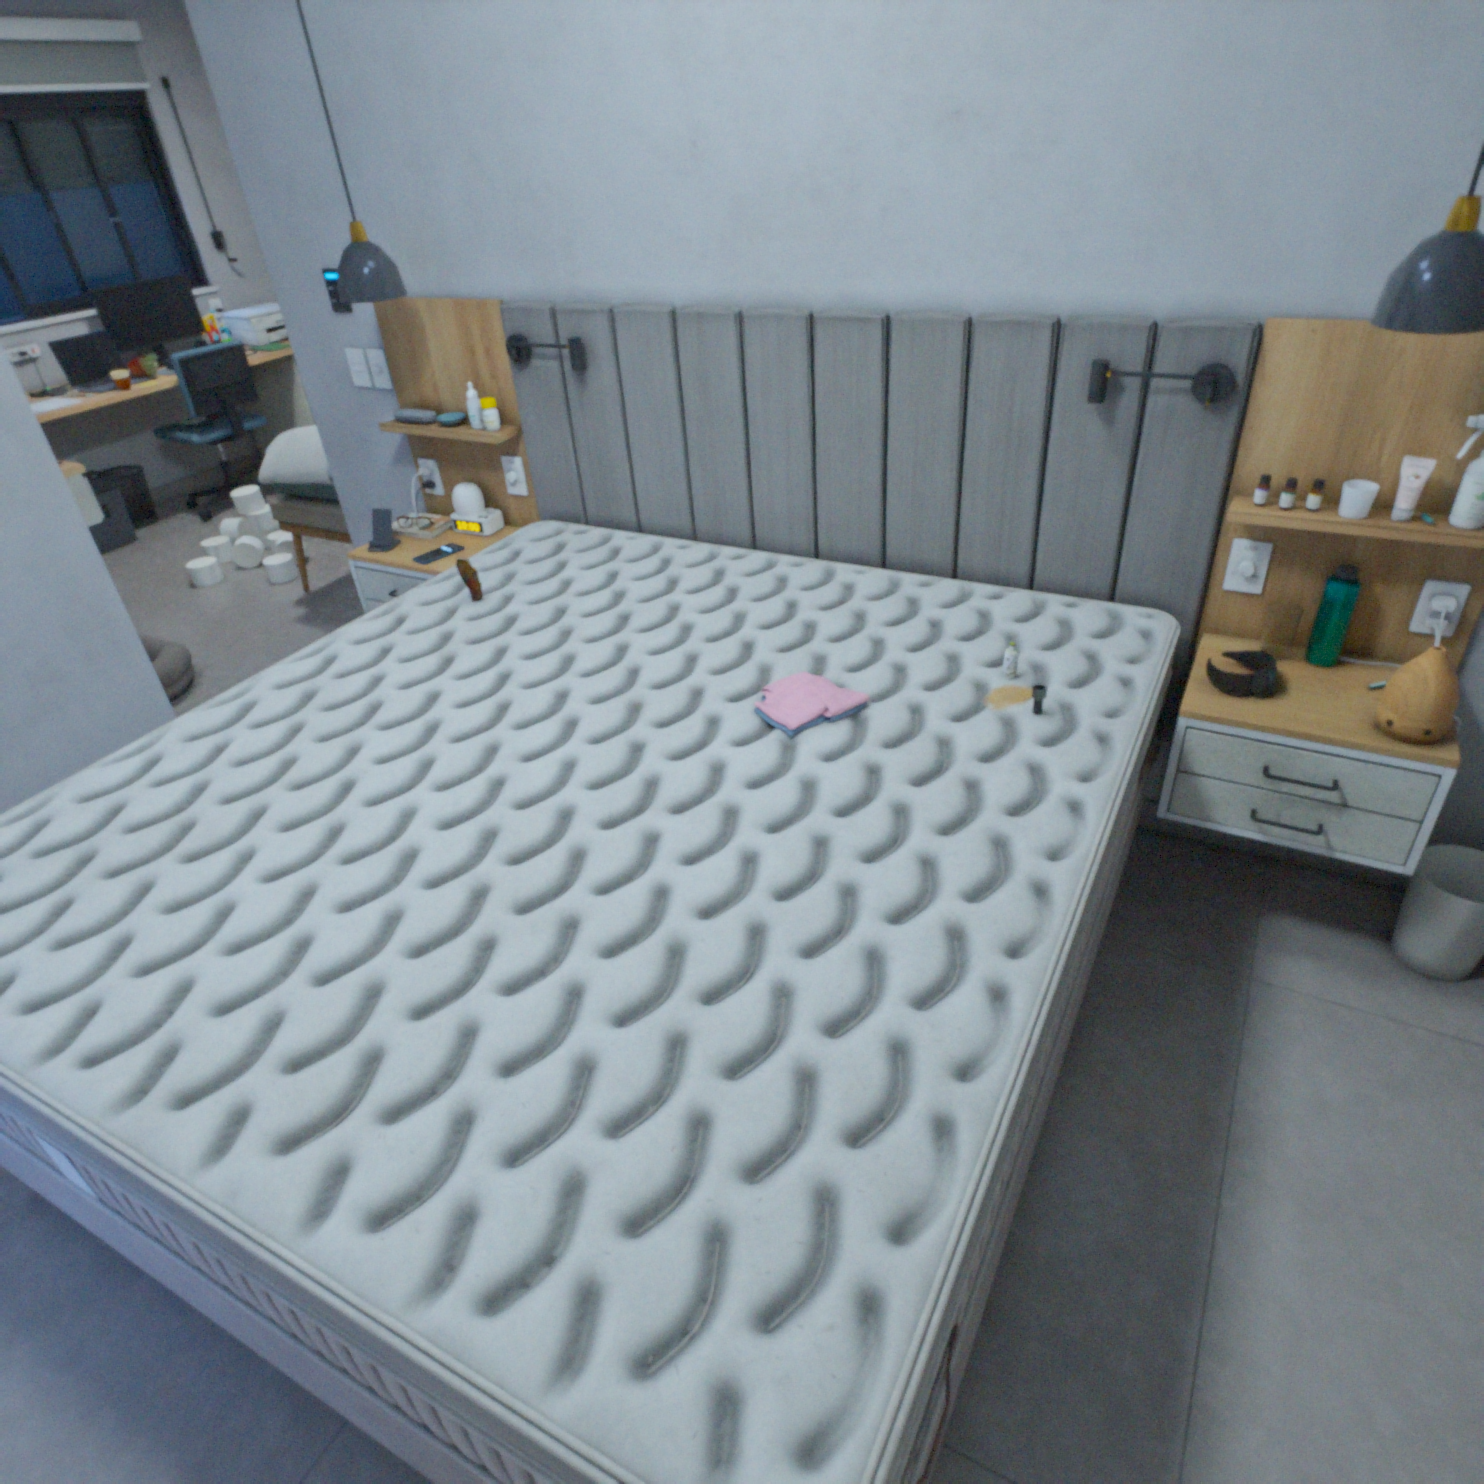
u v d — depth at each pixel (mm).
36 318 4963
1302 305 1900
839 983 1362
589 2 2244
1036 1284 1674
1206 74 1788
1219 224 1896
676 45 2202
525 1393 957
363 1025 1385
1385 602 2088
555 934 1494
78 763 2830
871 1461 891
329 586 4481
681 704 2042
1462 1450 1437
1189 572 2227
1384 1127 1878
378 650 2356
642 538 2837
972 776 1767
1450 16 1601
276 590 4482
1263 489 2028
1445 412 1866
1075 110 1911
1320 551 2097
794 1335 978
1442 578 2014
